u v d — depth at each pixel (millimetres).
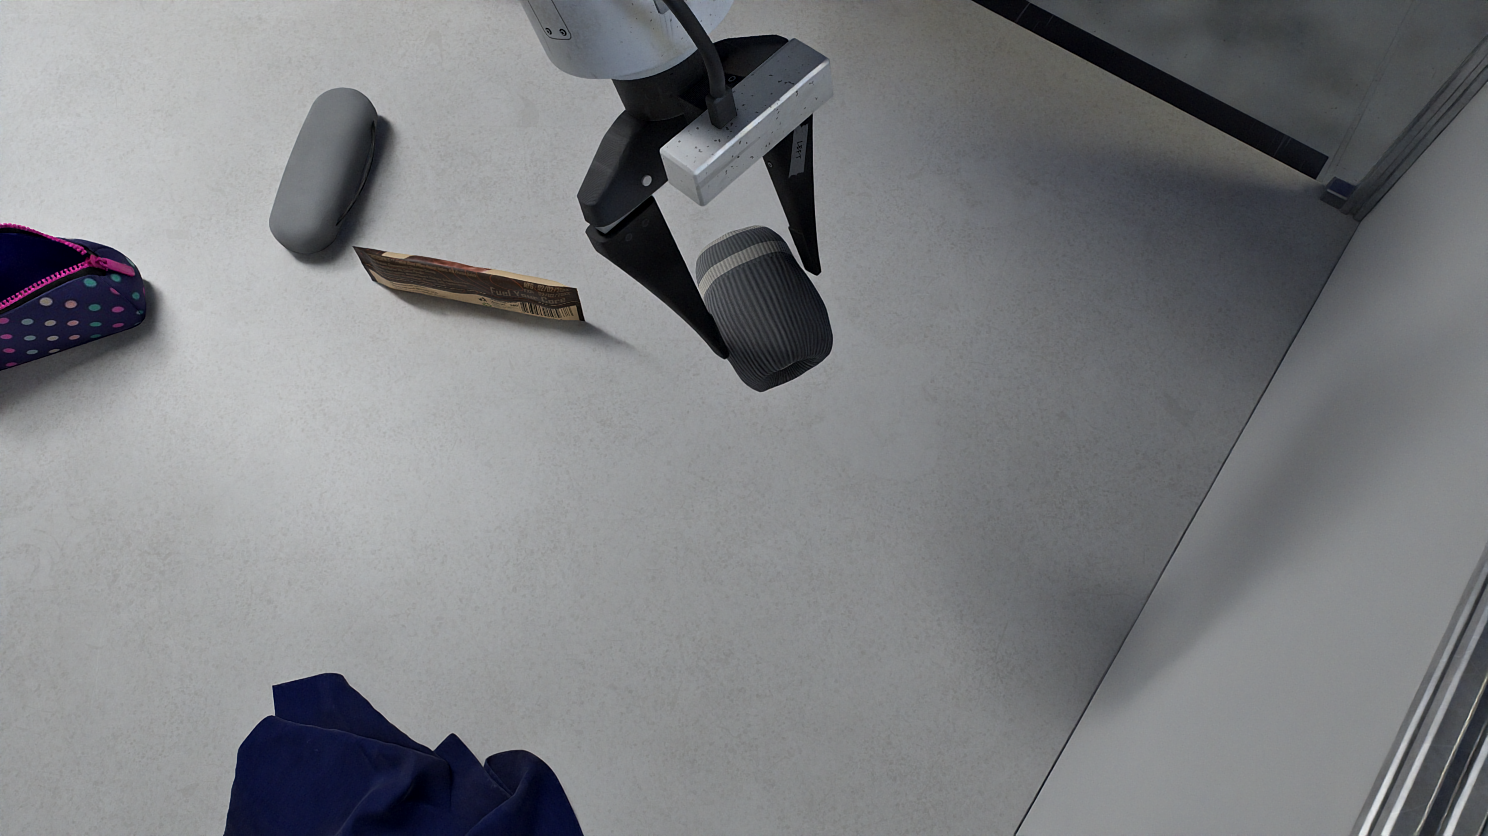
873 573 978
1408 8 2181
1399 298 751
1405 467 536
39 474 1006
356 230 1088
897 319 1058
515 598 970
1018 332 1054
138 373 1039
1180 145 1122
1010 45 1161
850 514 995
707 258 752
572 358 1044
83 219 1092
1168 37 2157
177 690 944
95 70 1149
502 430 1021
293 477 1006
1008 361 1044
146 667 950
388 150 1118
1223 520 866
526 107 1135
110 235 1086
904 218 1094
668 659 953
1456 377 543
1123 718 787
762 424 1023
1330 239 1087
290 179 1063
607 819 910
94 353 1045
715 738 932
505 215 1094
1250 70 2133
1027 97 1140
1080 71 1151
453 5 1177
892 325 1056
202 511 995
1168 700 699
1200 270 1076
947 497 1001
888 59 1155
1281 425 872
